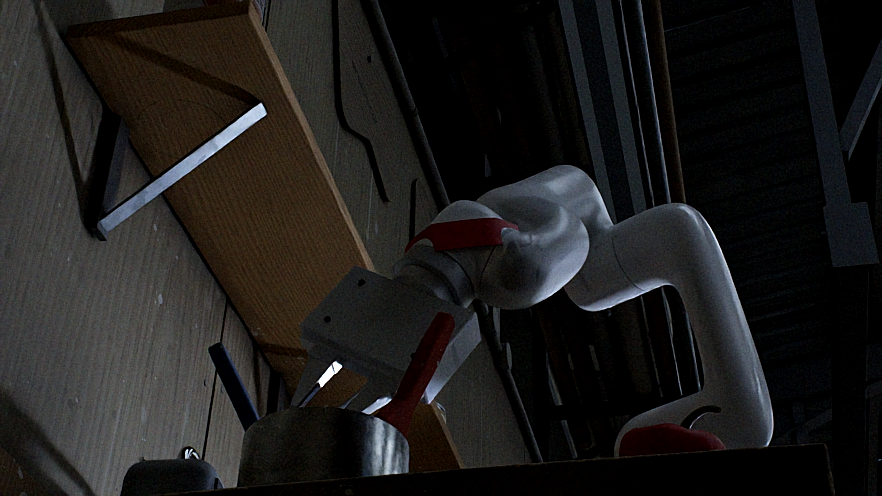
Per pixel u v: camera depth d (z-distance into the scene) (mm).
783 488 863
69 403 1338
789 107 6551
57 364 1322
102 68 1437
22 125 1309
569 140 3880
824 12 6093
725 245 7320
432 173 3122
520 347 5199
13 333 1249
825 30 6158
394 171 2761
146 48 1411
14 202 1277
